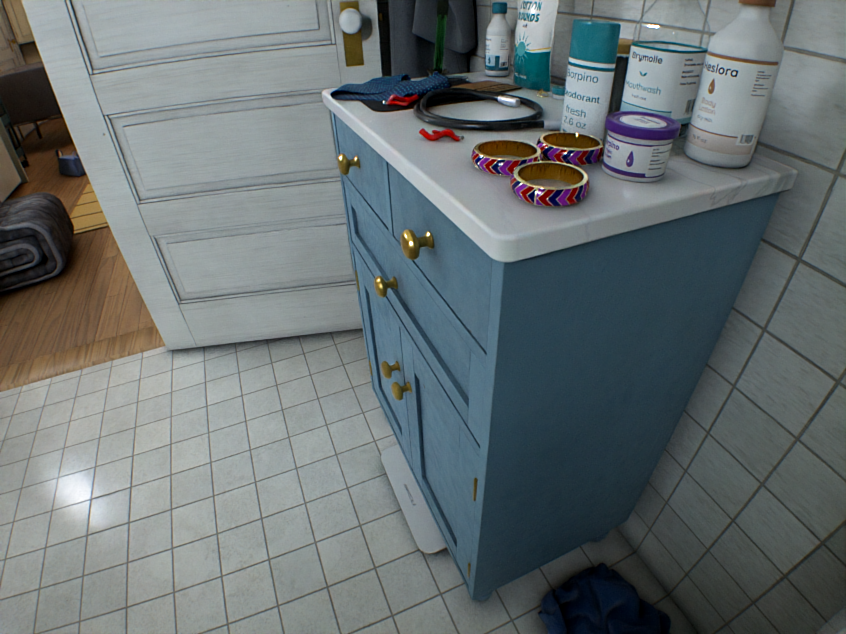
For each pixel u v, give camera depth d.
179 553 0.974
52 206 2.000
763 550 0.627
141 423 1.280
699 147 0.444
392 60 1.039
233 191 1.226
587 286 0.418
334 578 0.934
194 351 1.530
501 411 0.476
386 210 0.640
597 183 0.409
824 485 0.517
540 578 0.921
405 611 0.879
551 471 0.611
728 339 0.614
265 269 1.391
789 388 0.541
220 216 1.260
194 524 1.032
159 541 0.995
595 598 0.836
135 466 1.161
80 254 2.130
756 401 0.593
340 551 0.982
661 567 0.877
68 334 1.623
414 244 0.483
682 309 0.515
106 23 0.933
